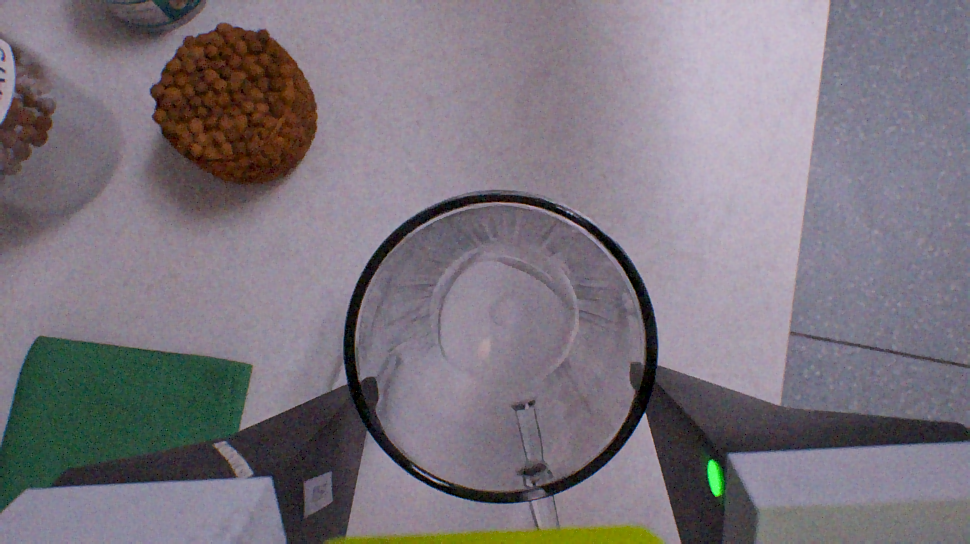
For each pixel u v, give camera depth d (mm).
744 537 83
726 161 421
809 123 423
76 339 417
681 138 425
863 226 1315
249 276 420
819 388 1268
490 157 427
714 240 413
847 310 1289
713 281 409
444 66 438
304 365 410
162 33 449
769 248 411
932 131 1341
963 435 91
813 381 1270
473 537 60
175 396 399
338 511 122
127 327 417
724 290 408
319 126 434
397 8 446
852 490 79
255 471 97
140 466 101
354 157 430
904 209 1317
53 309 421
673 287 409
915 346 1274
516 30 440
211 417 394
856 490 79
